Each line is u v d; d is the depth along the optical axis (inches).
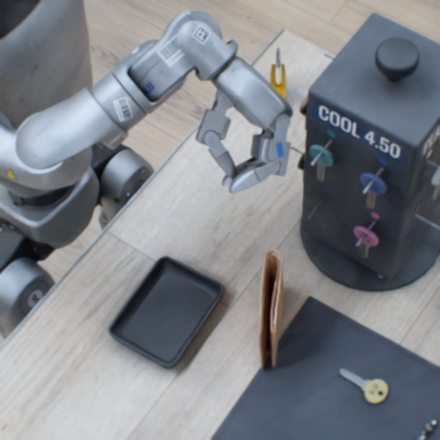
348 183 45.68
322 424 47.11
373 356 48.70
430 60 43.12
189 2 109.25
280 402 47.71
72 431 47.38
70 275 51.48
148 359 49.05
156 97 44.47
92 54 106.11
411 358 48.59
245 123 55.82
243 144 55.13
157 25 107.79
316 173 46.64
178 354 48.93
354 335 49.28
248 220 52.74
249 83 44.09
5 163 45.18
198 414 47.59
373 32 43.99
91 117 43.90
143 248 52.12
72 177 45.46
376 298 50.27
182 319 49.92
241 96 44.13
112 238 52.47
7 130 45.54
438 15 107.18
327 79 42.80
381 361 48.56
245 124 55.79
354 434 46.82
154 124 101.36
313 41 105.99
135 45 106.52
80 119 43.99
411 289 50.45
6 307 61.22
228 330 49.67
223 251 51.88
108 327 49.97
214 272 51.29
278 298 46.60
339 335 49.31
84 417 47.70
